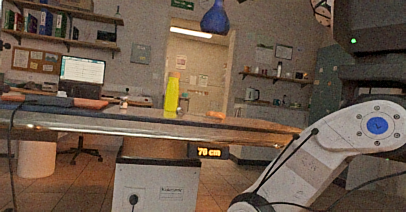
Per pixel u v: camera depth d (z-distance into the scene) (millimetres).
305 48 4015
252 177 2864
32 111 680
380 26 386
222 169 3069
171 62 8026
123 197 929
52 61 3078
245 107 3333
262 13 3780
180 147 998
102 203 1756
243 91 3783
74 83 2459
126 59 3319
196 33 7135
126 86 3275
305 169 490
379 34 392
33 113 683
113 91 3304
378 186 2878
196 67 8248
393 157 415
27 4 2819
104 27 3222
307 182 497
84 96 2492
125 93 3345
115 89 3250
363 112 404
